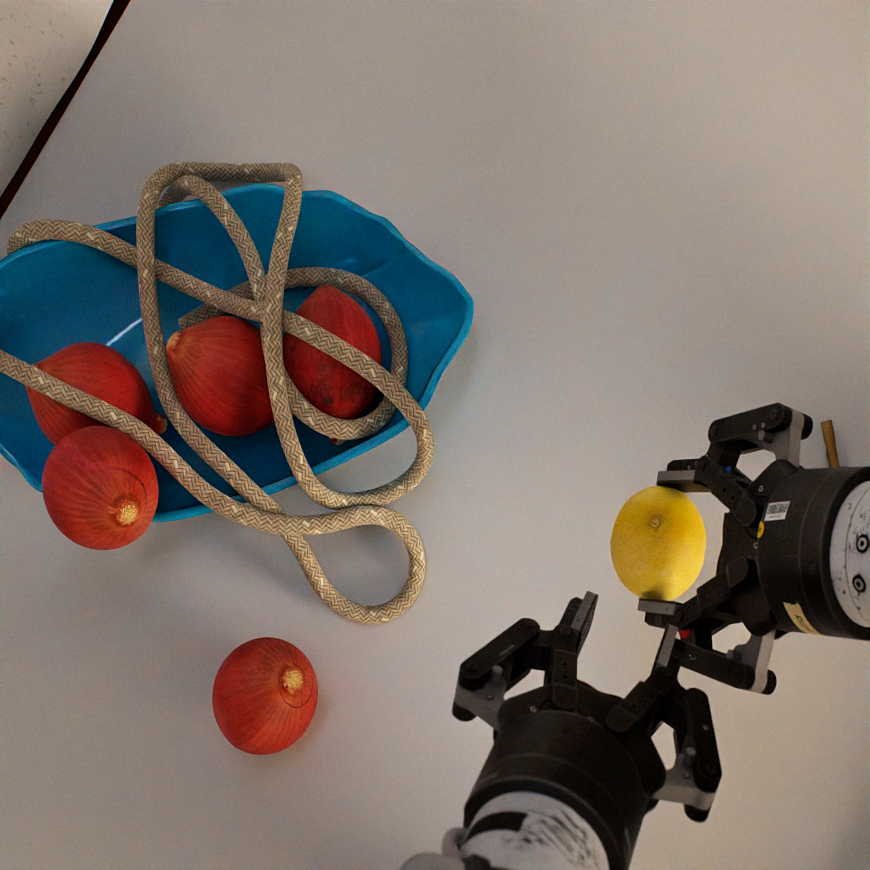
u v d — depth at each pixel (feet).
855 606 1.777
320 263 2.743
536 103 2.848
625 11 2.870
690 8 2.871
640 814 1.637
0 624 2.728
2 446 2.579
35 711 2.709
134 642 2.724
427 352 2.646
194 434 2.525
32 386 2.434
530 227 2.818
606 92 2.850
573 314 2.797
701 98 2.849
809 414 2.773
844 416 2.773
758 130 2.841
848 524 1.761
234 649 2.566
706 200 2.824
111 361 2.525
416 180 2.830
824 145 2.837
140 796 2.690
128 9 2.872
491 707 1.766
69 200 2.826
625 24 2.867
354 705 2.709
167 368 2.579
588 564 2.740
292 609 2.731
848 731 2.702
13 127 2.749
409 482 2.627
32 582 2.737
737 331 2.793
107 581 2.737
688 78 2.854
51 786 2.692
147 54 2.861
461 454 2.765
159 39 2.865
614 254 2.811
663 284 2.804
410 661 2.719
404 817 2.685
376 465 2.763
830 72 2.855
